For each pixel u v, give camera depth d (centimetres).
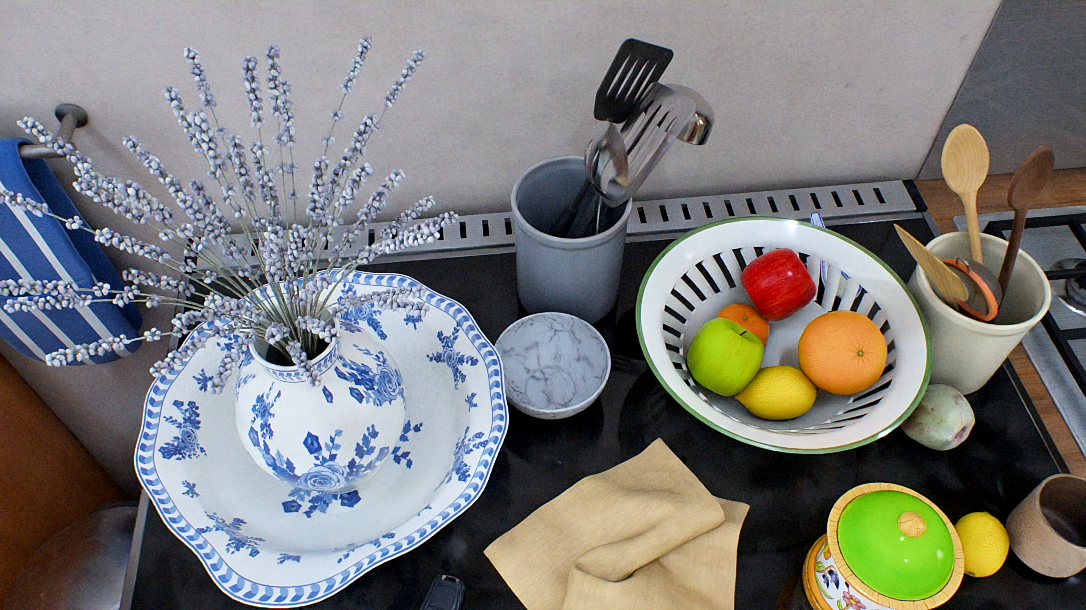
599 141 78.5
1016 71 108.4
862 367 84.6
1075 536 86.7
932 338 92.6
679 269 95.1
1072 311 110.8
